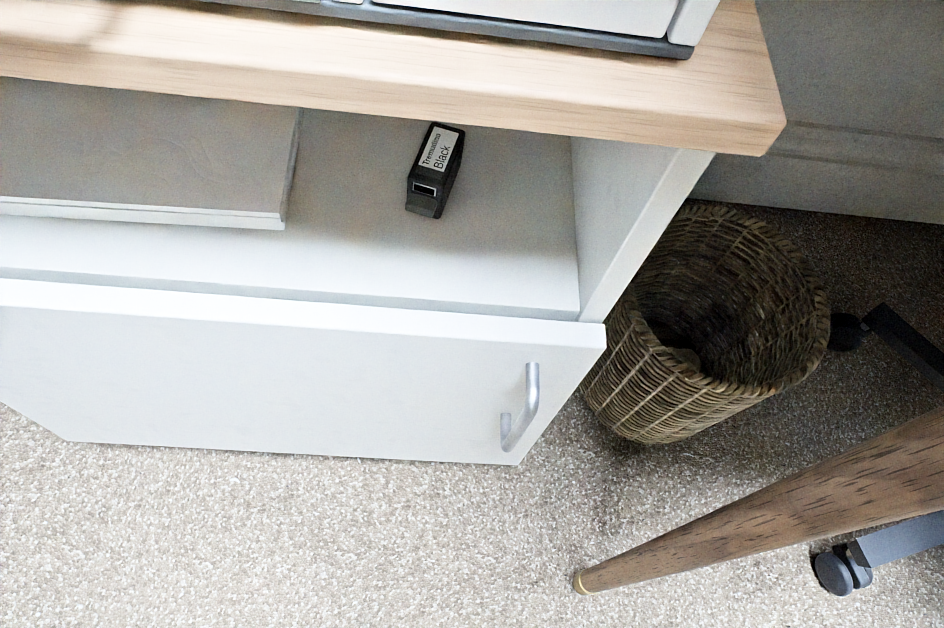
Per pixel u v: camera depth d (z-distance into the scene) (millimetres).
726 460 837
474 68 239
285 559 714
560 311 452
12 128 432
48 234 424
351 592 708
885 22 758
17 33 218
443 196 447
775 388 613
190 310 415
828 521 332
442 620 707
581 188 475
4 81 449
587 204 454
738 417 868
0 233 420
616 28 235
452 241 463
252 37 231
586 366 472
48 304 404
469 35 247
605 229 405
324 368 485
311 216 457
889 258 1033
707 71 255
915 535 719
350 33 239
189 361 478
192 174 434
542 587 736
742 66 260
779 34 776
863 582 735
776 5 741
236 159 445
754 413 874
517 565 744
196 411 587
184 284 427
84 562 687
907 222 1075
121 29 225
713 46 263
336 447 689
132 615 671
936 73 824
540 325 443
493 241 467
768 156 940
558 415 835
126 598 677
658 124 250
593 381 799
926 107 877
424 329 430
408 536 743
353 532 737
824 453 860
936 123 903
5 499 705
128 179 426
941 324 986
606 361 739
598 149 436
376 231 458
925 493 273
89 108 448
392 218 465
